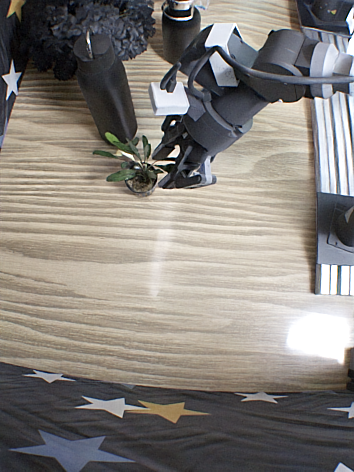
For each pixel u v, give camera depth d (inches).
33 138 26.74
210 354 23.58
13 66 25.83
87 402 17.12
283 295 24.34
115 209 25.55
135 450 11.41
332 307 24.14
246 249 24.98
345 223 21.95
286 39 11.72
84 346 23.66
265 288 24.45
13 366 22.60
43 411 14.27
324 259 23.38
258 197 25.71
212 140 16.84
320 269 23.68
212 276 24.62
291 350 23.58
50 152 26.47
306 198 25.71
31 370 22.53
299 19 27.89
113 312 24.14
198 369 23.38
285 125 26.89
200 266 24.76
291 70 11.42
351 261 23.34
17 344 23.62
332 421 15.31
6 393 15.76
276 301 24.26
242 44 13.41
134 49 23.13
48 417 13.58
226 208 25.55
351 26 71.24
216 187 25.86
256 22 29.14
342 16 26.91
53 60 21.88
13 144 26.66
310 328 23.87
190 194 25.75
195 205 25.59
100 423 14.03
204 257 24.88
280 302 24.25
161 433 13.64
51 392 17.86
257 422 15.80
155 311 24.16
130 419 15.20
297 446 12.18
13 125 27.02
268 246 25.02
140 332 23.88
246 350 23.62
